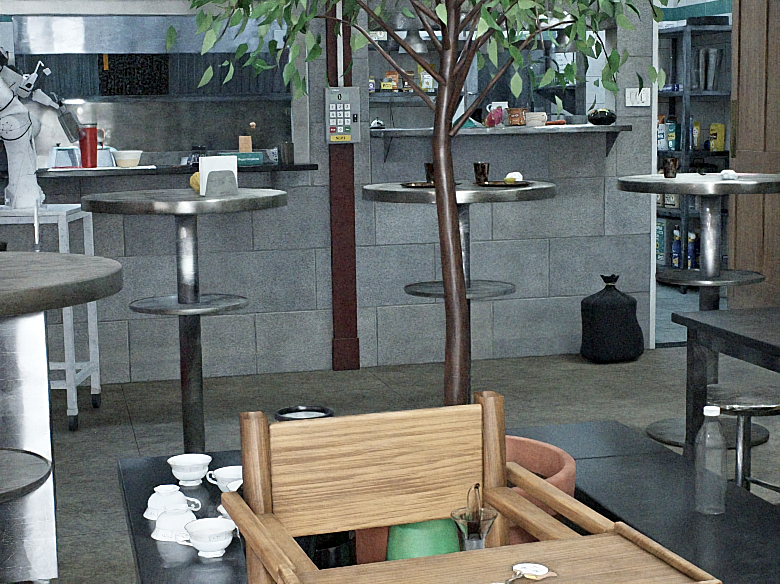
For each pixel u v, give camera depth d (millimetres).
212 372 6406
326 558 2099
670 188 4714
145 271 6265
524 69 12235
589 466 3038
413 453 1820
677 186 4698
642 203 6850
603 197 6797
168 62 8740
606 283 6605
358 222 6490
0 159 5953
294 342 6488
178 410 5712
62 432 5350
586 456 3125
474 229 6643
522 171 6666
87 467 4810
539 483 1790
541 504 2513
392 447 1809
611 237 6832
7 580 3201
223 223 6328
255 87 9007
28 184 5376
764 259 7691
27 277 2243
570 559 1501
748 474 3914
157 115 9011
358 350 6534
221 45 8439
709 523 2608
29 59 8513
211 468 3077
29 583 3623
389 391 6024
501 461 1856
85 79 8674
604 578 1439
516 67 2656
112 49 8276
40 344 3149
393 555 2154
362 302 6547
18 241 6104
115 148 8793
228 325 6397
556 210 6739
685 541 2502
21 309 2103
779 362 2982
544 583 1427
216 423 5459
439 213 2631
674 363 6562
